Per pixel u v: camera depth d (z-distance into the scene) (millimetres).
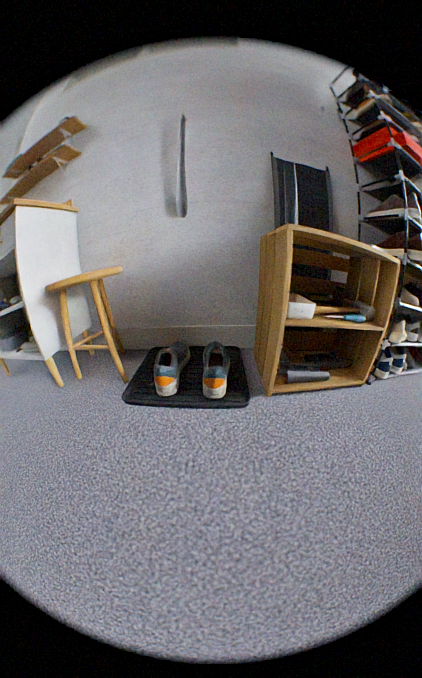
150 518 226
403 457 243
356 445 336
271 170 442
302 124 264
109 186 454
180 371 646
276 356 465
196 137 359
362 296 506
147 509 243
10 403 407
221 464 351
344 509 202
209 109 257
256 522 224
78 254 586
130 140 330
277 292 423
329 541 150
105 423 436
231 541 192
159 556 155
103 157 358
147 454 365
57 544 97
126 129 284
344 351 650
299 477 300
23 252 286
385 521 128
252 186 490
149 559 146
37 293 399
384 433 338
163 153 398
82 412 460
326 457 331
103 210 512
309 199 486
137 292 717
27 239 283
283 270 366
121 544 160
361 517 168
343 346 657
